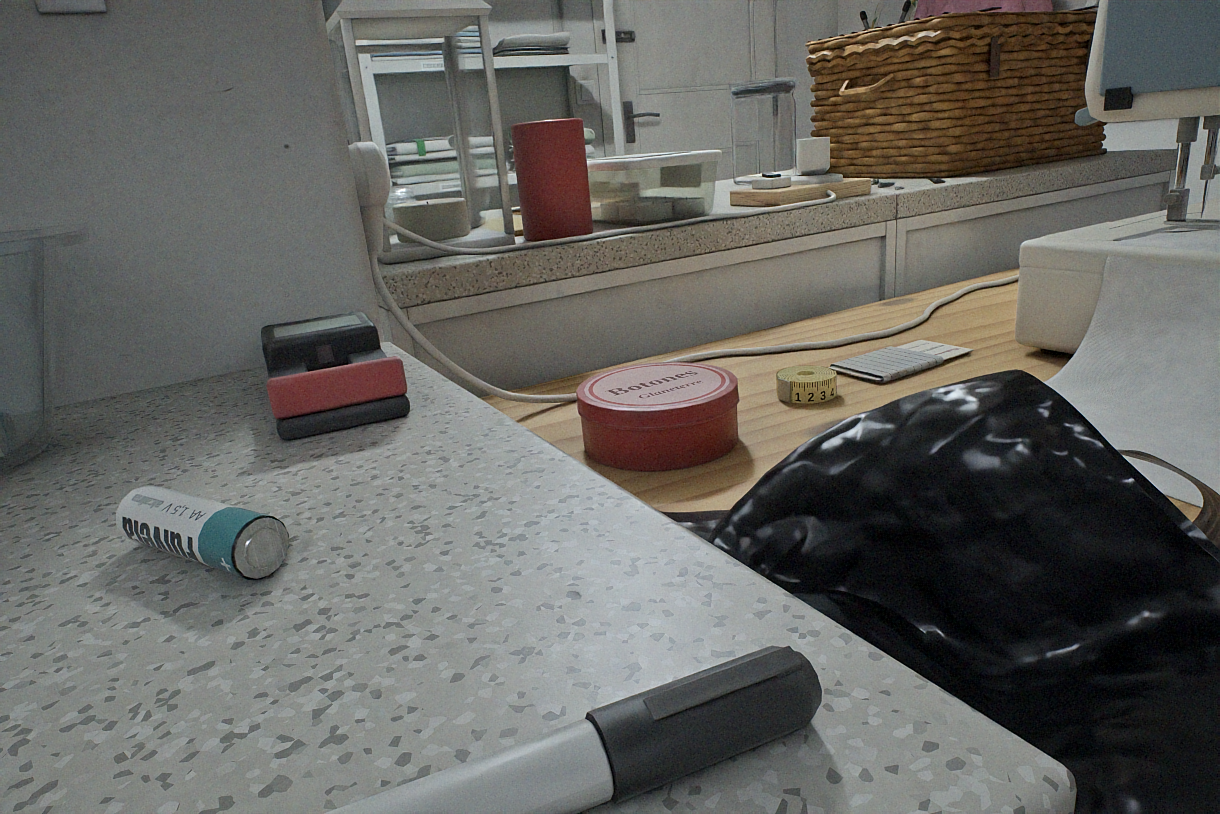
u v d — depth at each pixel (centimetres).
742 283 84.4
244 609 16.8
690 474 46.0
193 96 34.4
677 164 80.7
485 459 23.8
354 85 65.7
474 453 24.4
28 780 12.5
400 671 14.3
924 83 104.1
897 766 11.2
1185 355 49.9
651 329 80.0
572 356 76.2
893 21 335.6
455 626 15.5
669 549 17.6
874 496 28.0
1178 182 55.9
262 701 13.8
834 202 87.8
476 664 14.3
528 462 23.3
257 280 37.4
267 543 17.9
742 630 14.6
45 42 31.5
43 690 14.7
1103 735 22.5
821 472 28.4
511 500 20.9
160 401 33.4
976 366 60.3
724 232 80.7
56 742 13.3
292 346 31.6
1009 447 25.6
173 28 33.5
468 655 14.6
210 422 29.9
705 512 40.4
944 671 26.0
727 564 16.8
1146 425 46.7
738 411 55.5
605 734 10.7
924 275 98.3
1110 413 49.0
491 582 17.0
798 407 55.2
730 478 45.0
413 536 19.4
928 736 11.7
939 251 98.6
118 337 35.1
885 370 59.3
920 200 93.7
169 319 35.9
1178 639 24.0
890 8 335.8
